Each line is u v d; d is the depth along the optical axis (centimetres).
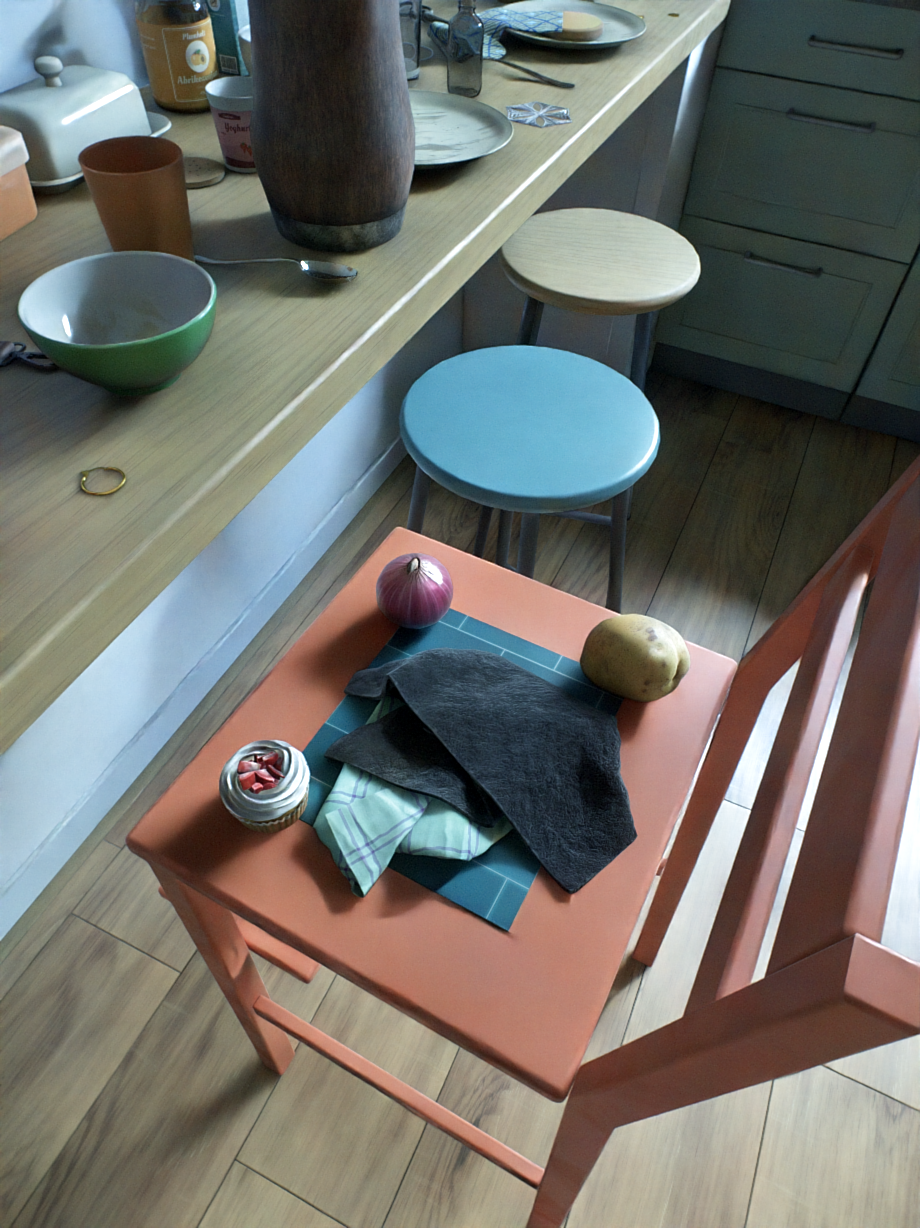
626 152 162.3
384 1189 102.7
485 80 98.2
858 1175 105.3
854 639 164.5
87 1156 103.8
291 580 165.3
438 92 88.9
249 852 61.3
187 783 64.9
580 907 59.5
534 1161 105.1
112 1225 99.4
